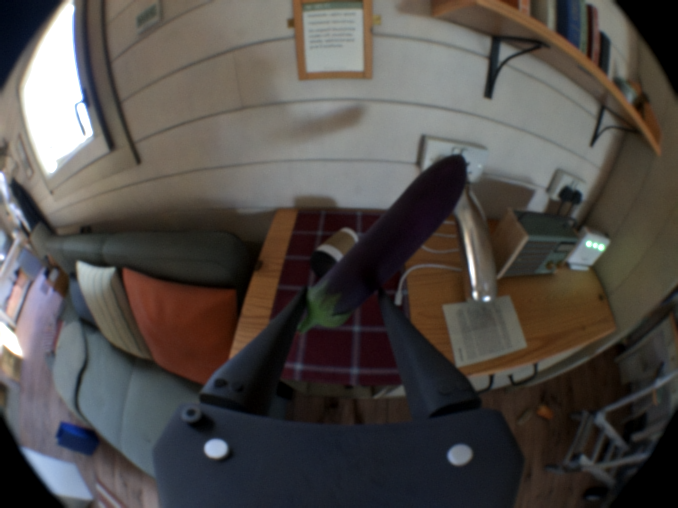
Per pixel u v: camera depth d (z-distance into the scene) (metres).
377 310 0.408
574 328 0.320
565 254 0.365
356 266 0.154
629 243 0.260
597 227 0.420
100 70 0.203
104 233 0.558
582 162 0.349
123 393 0.508
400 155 0.471
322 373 0.336
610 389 0.527
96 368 0.534
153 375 0.591
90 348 0.587
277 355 0.087
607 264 0.368
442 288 0.432
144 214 0.657
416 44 0.279
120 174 0.505
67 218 0.677
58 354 0.443
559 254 0.367
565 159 0.367
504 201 0.520
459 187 0.189
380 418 0.879
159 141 0.439
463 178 0.191
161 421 0.479
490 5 0.097
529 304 0.385
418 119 0.400
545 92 0.264
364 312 0.406
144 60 0.253
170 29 0.214
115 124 0.351
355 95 0.378
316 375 0.333
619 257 0.309
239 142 0.463
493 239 0.440
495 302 0.399
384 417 0.880
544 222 0.357
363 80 0.352
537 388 0.813
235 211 0.630
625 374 0.475
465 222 0.374
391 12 0.234
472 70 0.293
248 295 0.435
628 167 0.219
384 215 0.182
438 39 0.260
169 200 0.600
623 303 0.269
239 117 0.415
